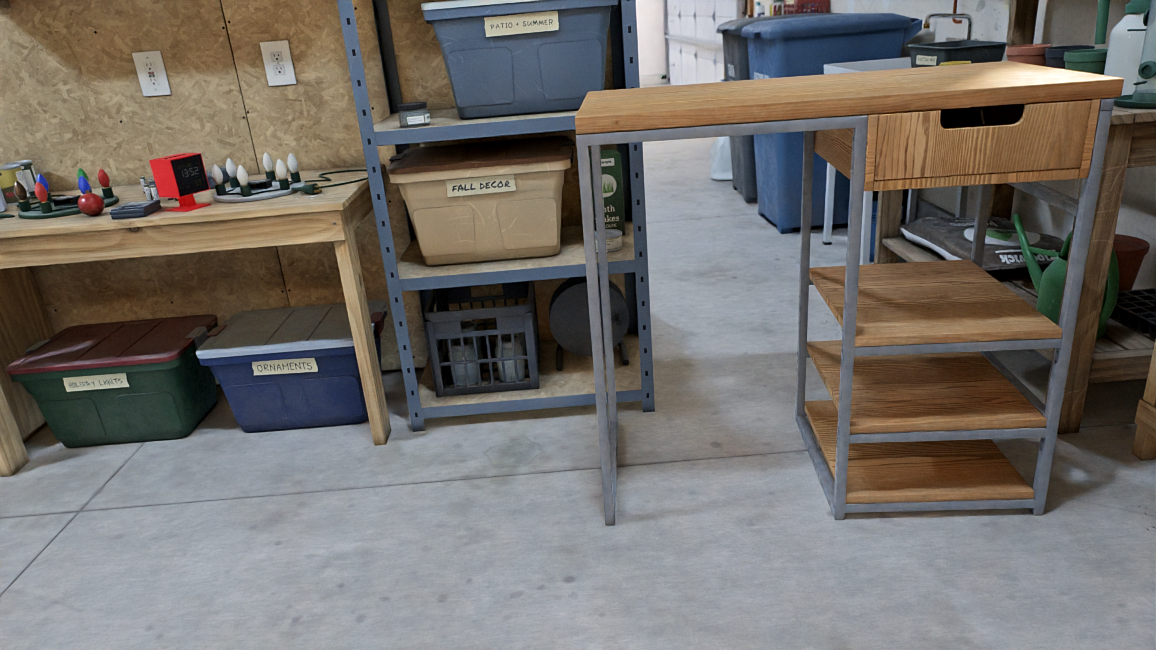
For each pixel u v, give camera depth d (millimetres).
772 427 2321
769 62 3912
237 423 2615
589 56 2145
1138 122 1845
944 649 1502
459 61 2138
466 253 2354
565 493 2087
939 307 1837
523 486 2133
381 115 2558
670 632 1597
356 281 2223
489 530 1962
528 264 2321
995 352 2668
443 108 2556
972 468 1937
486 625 1656
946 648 1504
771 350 2823
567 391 2466
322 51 2481
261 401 2479
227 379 2439
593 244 1673
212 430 2582
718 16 8260
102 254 2138
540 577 1784
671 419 2412
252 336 2487
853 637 1547
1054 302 2238
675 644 1566
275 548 1962
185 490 2249
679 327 3089
